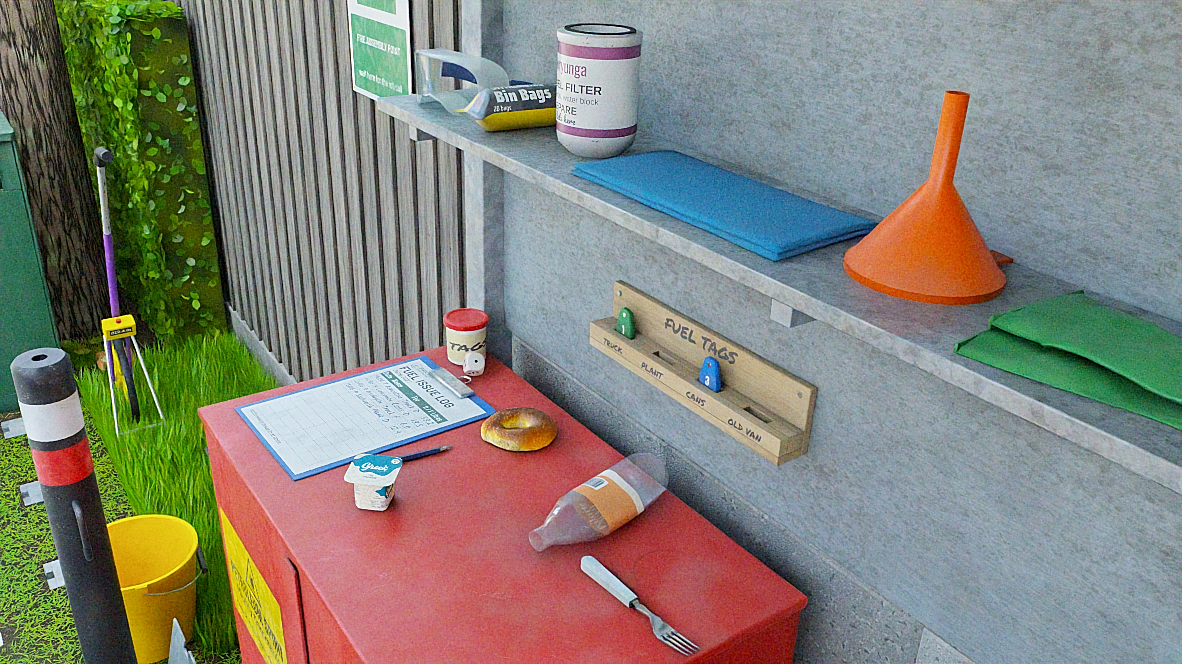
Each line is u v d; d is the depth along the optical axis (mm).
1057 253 803
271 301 3100
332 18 2184
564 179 1013
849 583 1174
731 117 1084
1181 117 701
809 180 1010
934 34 852
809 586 1235
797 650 1284
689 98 1134
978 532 932
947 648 1069
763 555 1298
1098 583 839
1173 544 777
